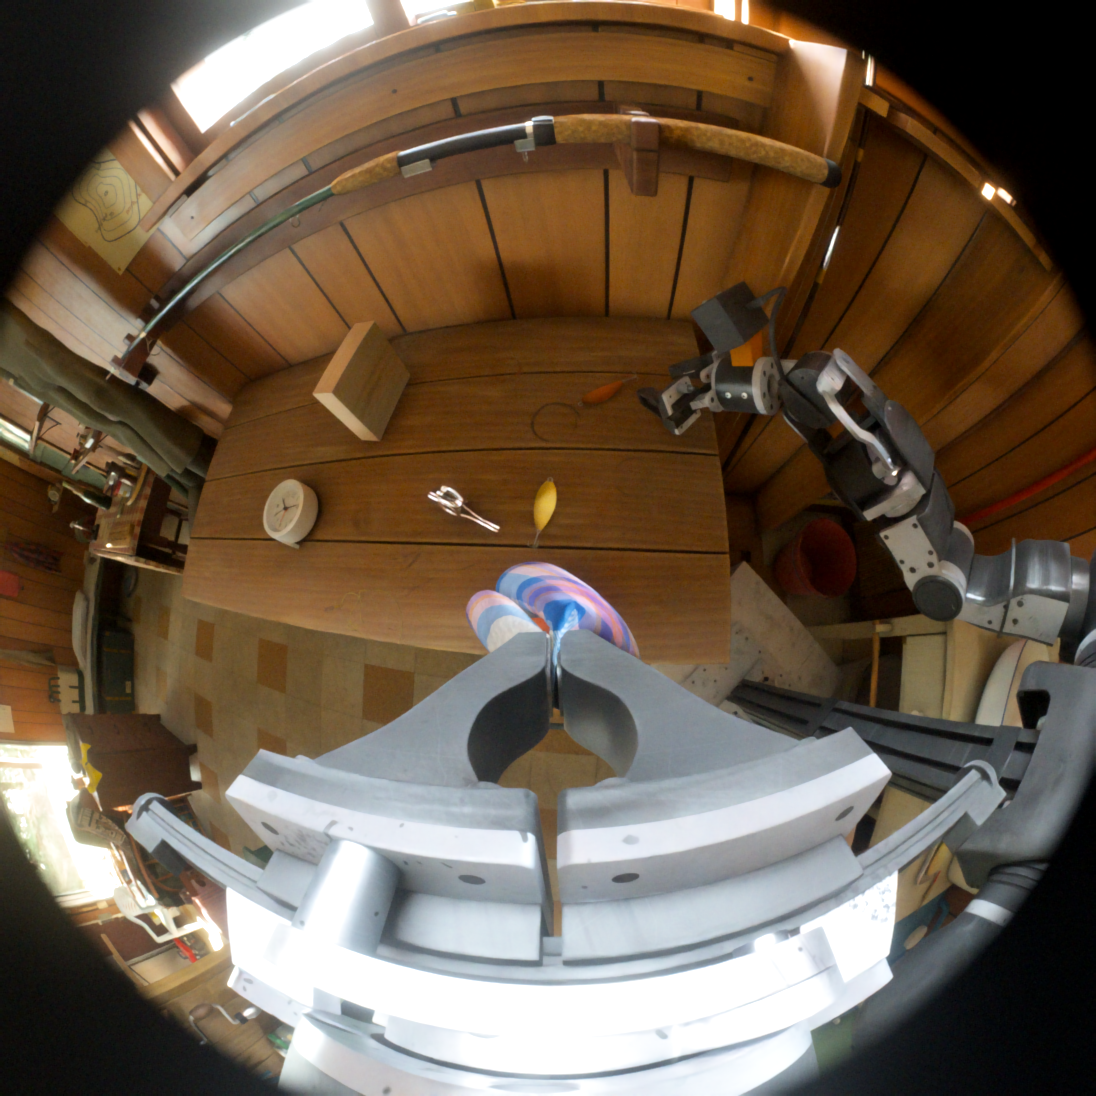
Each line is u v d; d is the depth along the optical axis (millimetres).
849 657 846
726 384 278
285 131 116
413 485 455
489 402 470
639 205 287
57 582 968
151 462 509
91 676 1039
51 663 769
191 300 308
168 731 1213
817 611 1068
